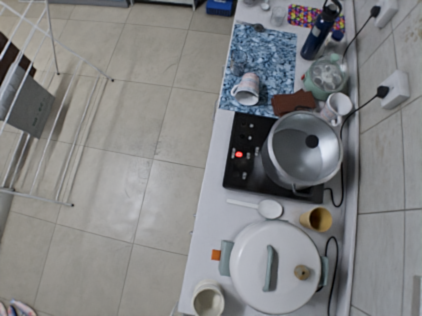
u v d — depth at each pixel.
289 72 1.016
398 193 0.616
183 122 1.828
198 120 1.829
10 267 1.557
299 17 1.102
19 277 1.539
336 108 0.939
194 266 0.817
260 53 1.045
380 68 0.791
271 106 0.973
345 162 0.905
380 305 0.590
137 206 1.665
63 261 1.568
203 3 2.157
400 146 0.639
